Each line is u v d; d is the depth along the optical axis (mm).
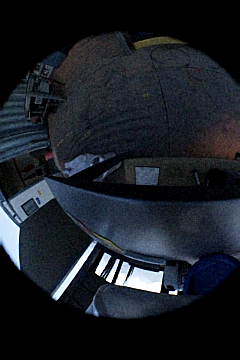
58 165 1904
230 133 261
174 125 544
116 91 540
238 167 212
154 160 543
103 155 711
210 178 350
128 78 417
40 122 991
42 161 2273
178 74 231
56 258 209
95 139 938
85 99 676
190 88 275
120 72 383
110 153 848
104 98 618
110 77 442
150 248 51
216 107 237
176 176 484
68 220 631
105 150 961
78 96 668
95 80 488
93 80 490
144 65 273
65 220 625
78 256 291
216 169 321
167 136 622
